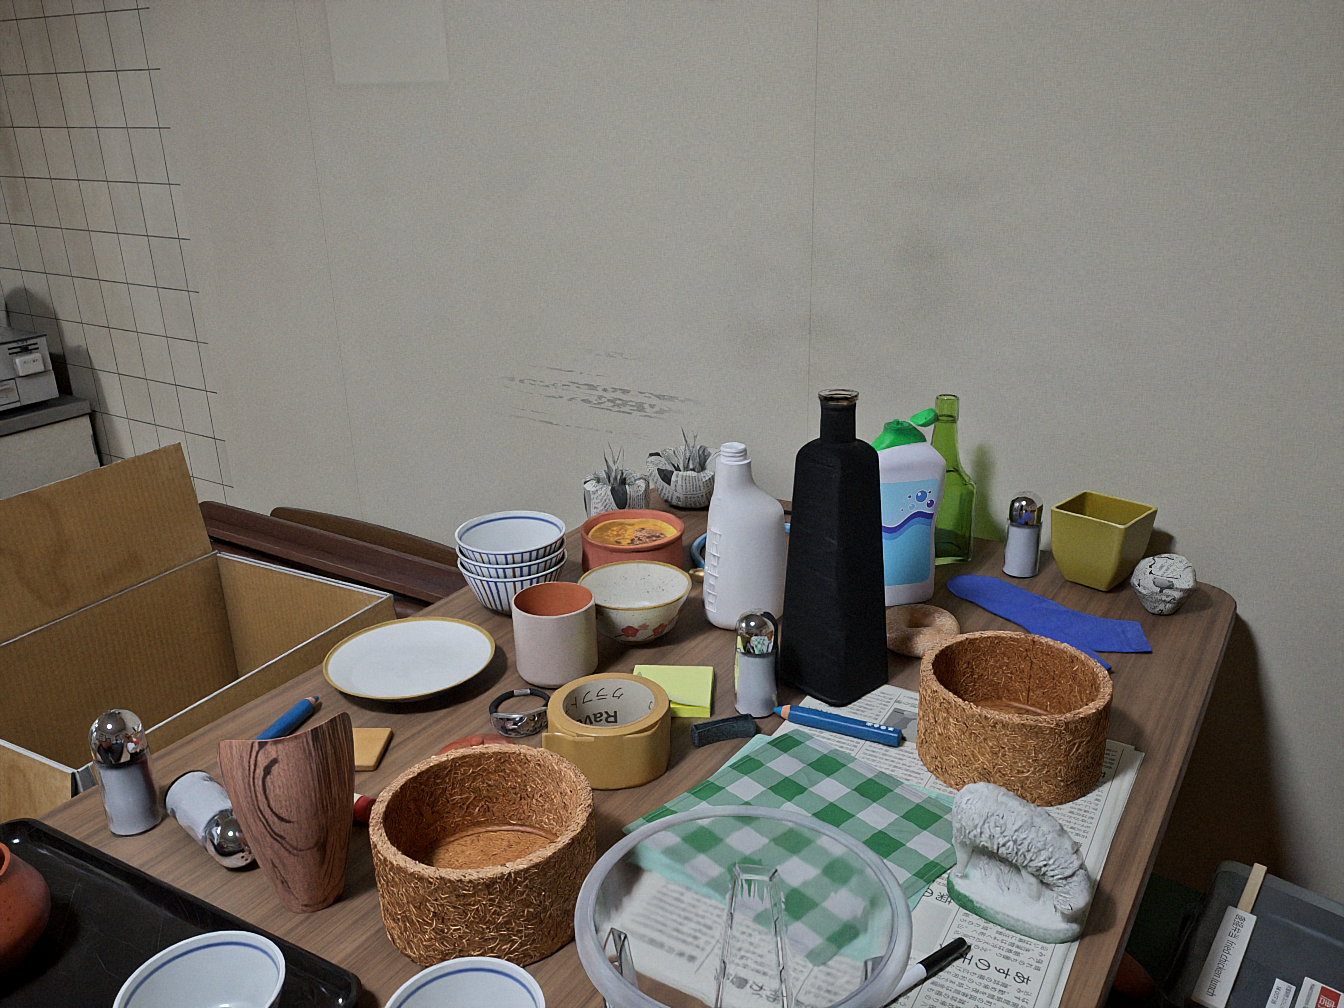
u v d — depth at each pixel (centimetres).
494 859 80.8
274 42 180.7
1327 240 110.8
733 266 148.0
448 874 69.1
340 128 178.8
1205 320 119.1
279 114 185.4
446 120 166.5
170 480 139.4
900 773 91.2
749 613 97.7
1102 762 89.9
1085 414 129.1
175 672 143.4
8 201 238.5
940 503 118.3
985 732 85.3
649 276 155.8
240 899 78.8
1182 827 138.9
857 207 136.1
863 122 132.4
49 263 237.5
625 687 96.7
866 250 137.2
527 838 83.0
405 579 188.0
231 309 208.8
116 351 234.3
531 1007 63.5
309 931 75.7
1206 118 113.1
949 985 69.8
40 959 72.9
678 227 150.7
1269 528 122.3
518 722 96.9
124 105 206.8
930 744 90.4
